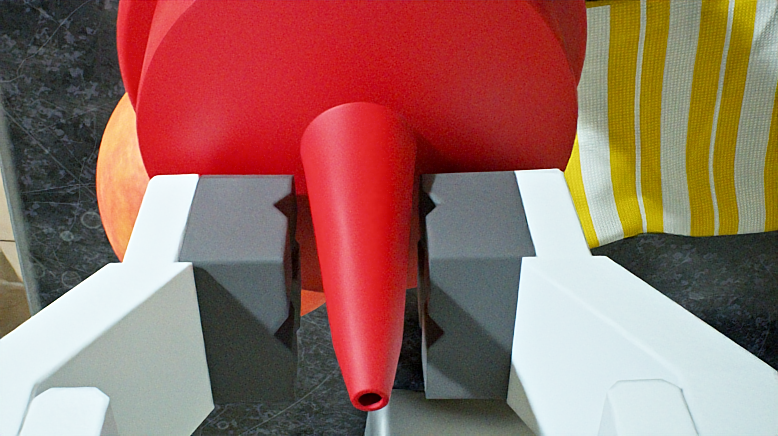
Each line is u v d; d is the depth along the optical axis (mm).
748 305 382
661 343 73
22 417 66
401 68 92
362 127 92
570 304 79
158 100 94
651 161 316
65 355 72
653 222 340
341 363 77
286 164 99
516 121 97
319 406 415
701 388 68
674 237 354
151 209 90
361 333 76
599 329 77
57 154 317
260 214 90
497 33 90
